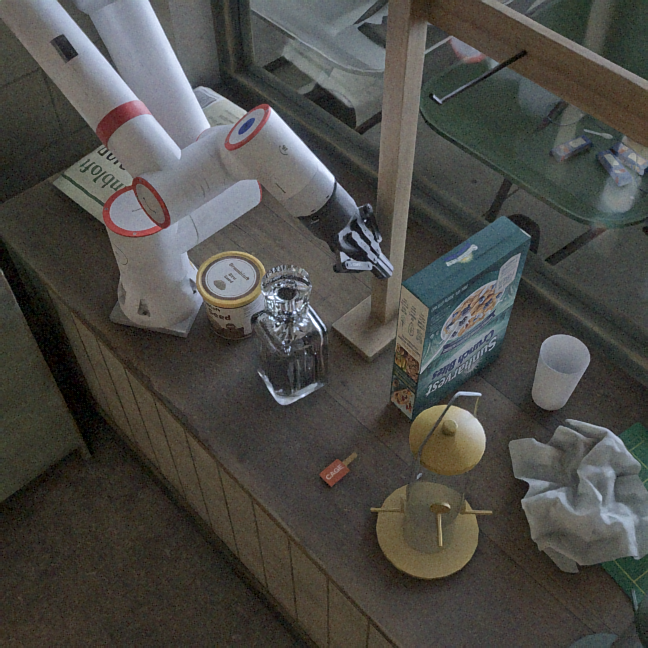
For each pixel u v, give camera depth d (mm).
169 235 1317
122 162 1148
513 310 1484
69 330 1716
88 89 1133
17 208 1638
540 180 2028
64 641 1728
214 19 1750
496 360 1419
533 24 895
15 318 1508
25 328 1542
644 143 865
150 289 1386
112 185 1555
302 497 1269
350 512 1254
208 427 1342
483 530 1236
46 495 1925
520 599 1175
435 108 1909
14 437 1707
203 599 1780
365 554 1215
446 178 2555
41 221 1617
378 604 1171
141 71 1287
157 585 1799
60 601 1778
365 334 1430
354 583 1189
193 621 1752
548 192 1789
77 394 2052
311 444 1323
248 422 1347
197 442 1344
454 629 1150
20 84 1883
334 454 1312
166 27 1711
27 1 1143
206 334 1453
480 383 1391
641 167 2065
